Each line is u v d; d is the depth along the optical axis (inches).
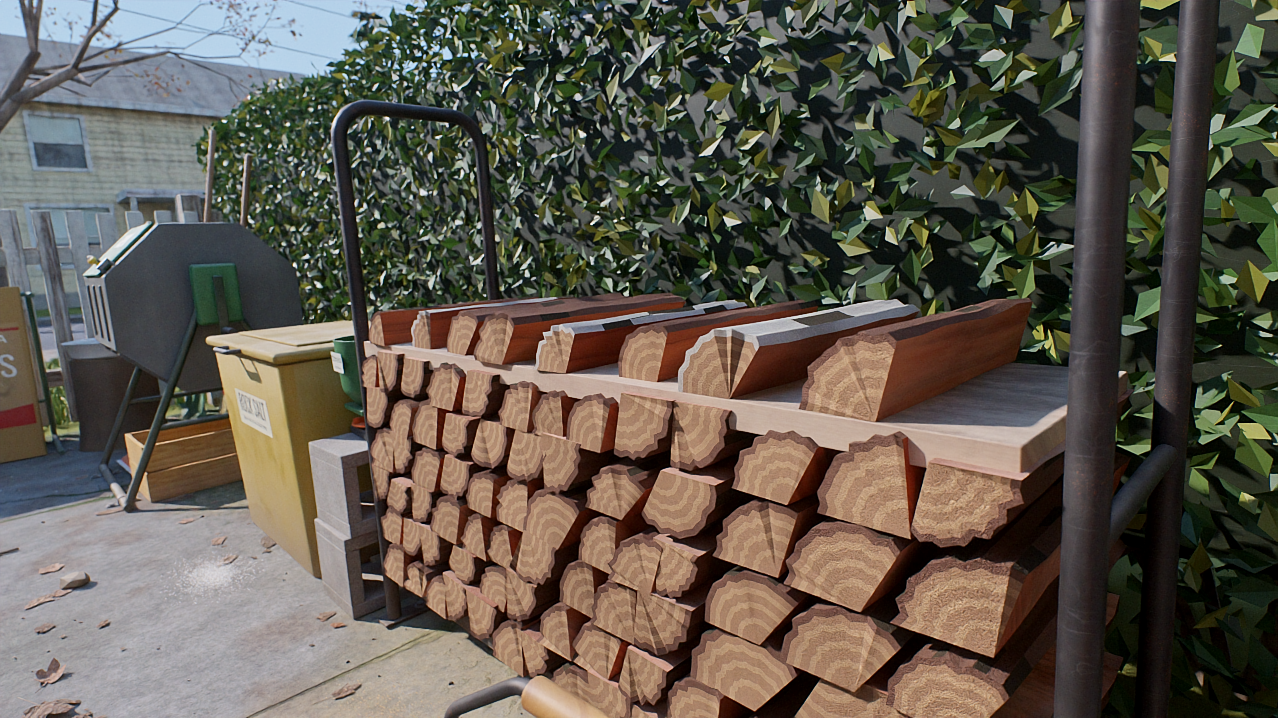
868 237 44.14
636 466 32.84
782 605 26.54
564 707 19.86
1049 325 37.45
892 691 23.62
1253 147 32.82
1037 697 24.25
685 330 31.51
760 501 27.10
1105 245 17.42
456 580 47.70
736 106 50.28
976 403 24.78
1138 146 32.75
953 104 42.33
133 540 79.97
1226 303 31.65
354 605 59.38
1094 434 18.19
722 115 50.73
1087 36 17.17
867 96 46.22
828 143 48.79
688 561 30.01
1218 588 34.73
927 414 23.62
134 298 90.09
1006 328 30.05
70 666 54.80
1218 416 32.44
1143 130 35.75
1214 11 24.77
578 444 34.53
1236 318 31.67
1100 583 18.79
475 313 42.89
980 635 21.16
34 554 77.46
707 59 55.47
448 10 76.39
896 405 23.77
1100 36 16.84
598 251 63.37
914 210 41.10
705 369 28.13
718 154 56.05
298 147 118.13
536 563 39.32
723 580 28.61
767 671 27.84
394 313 50.95
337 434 66.77
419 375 46.88
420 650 54.35
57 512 90.93
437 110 57.84
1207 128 25.45
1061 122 38.34
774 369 28.12
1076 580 19.00
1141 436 34.82
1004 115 40.36
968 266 43.07
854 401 23.45
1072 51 36.50
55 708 48.44
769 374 28.18
